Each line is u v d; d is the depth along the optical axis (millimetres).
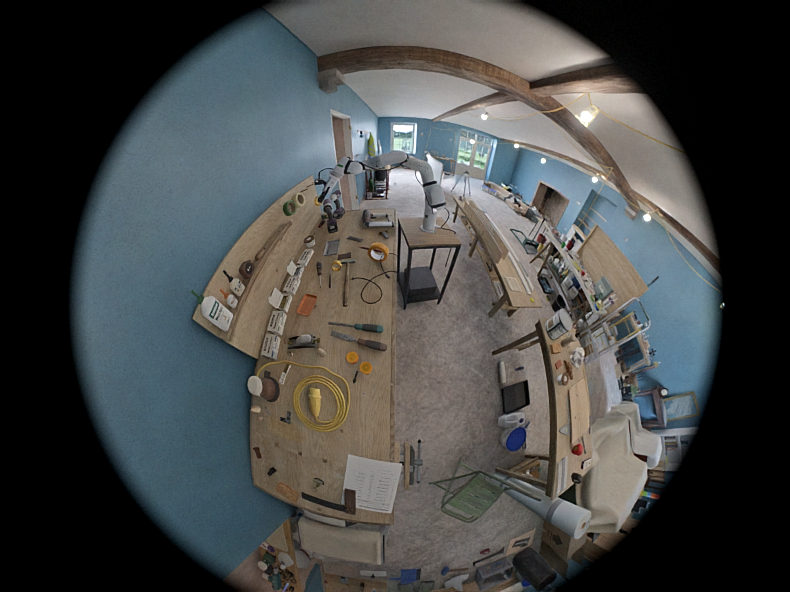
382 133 4079
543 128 794
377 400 562
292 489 263
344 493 298
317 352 632
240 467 231
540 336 794
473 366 1435
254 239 552
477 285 1970
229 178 292
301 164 822
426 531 405
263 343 655
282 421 462
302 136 652
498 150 3963
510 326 1655
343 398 552
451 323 1689
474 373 1396
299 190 841
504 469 688
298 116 471
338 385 586
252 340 577
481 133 3477
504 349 1275
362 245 1026
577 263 1350
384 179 3898
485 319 1711
